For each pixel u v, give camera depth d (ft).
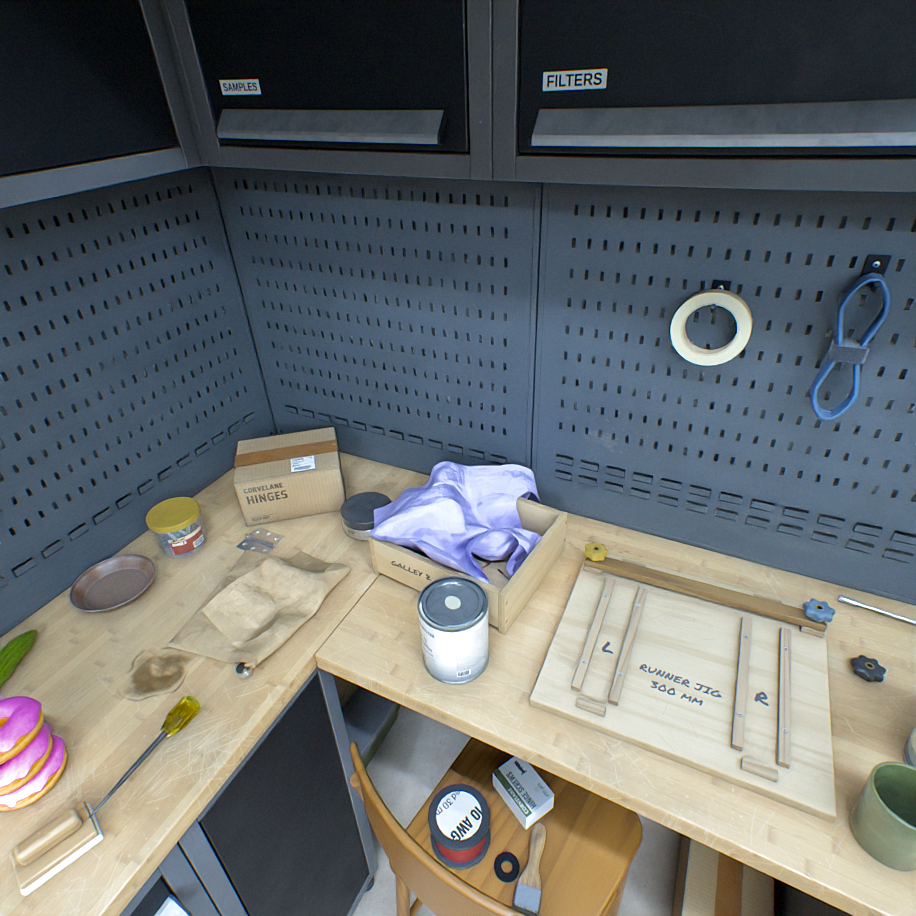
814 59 2.003
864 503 3.313
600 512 4.156
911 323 2.794
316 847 4.065
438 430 4.442
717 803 2.660
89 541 3.965
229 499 4.614
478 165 2.655
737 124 2.120
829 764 2.723
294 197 3.951
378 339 4.250
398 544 3.657
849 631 3.369
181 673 3.338
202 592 3.829
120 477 4.056
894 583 3.477
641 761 2.819
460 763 4.514
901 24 1.882
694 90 2.181
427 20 2.458
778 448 3.364
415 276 3.843
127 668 3.385
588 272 3.592
